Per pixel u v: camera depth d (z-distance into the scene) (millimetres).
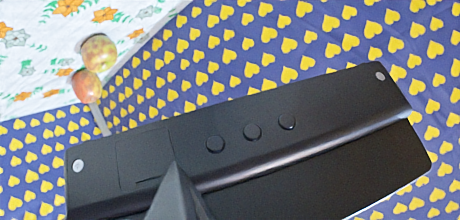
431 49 334
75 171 80
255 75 484
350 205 79
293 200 81
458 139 341
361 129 87
